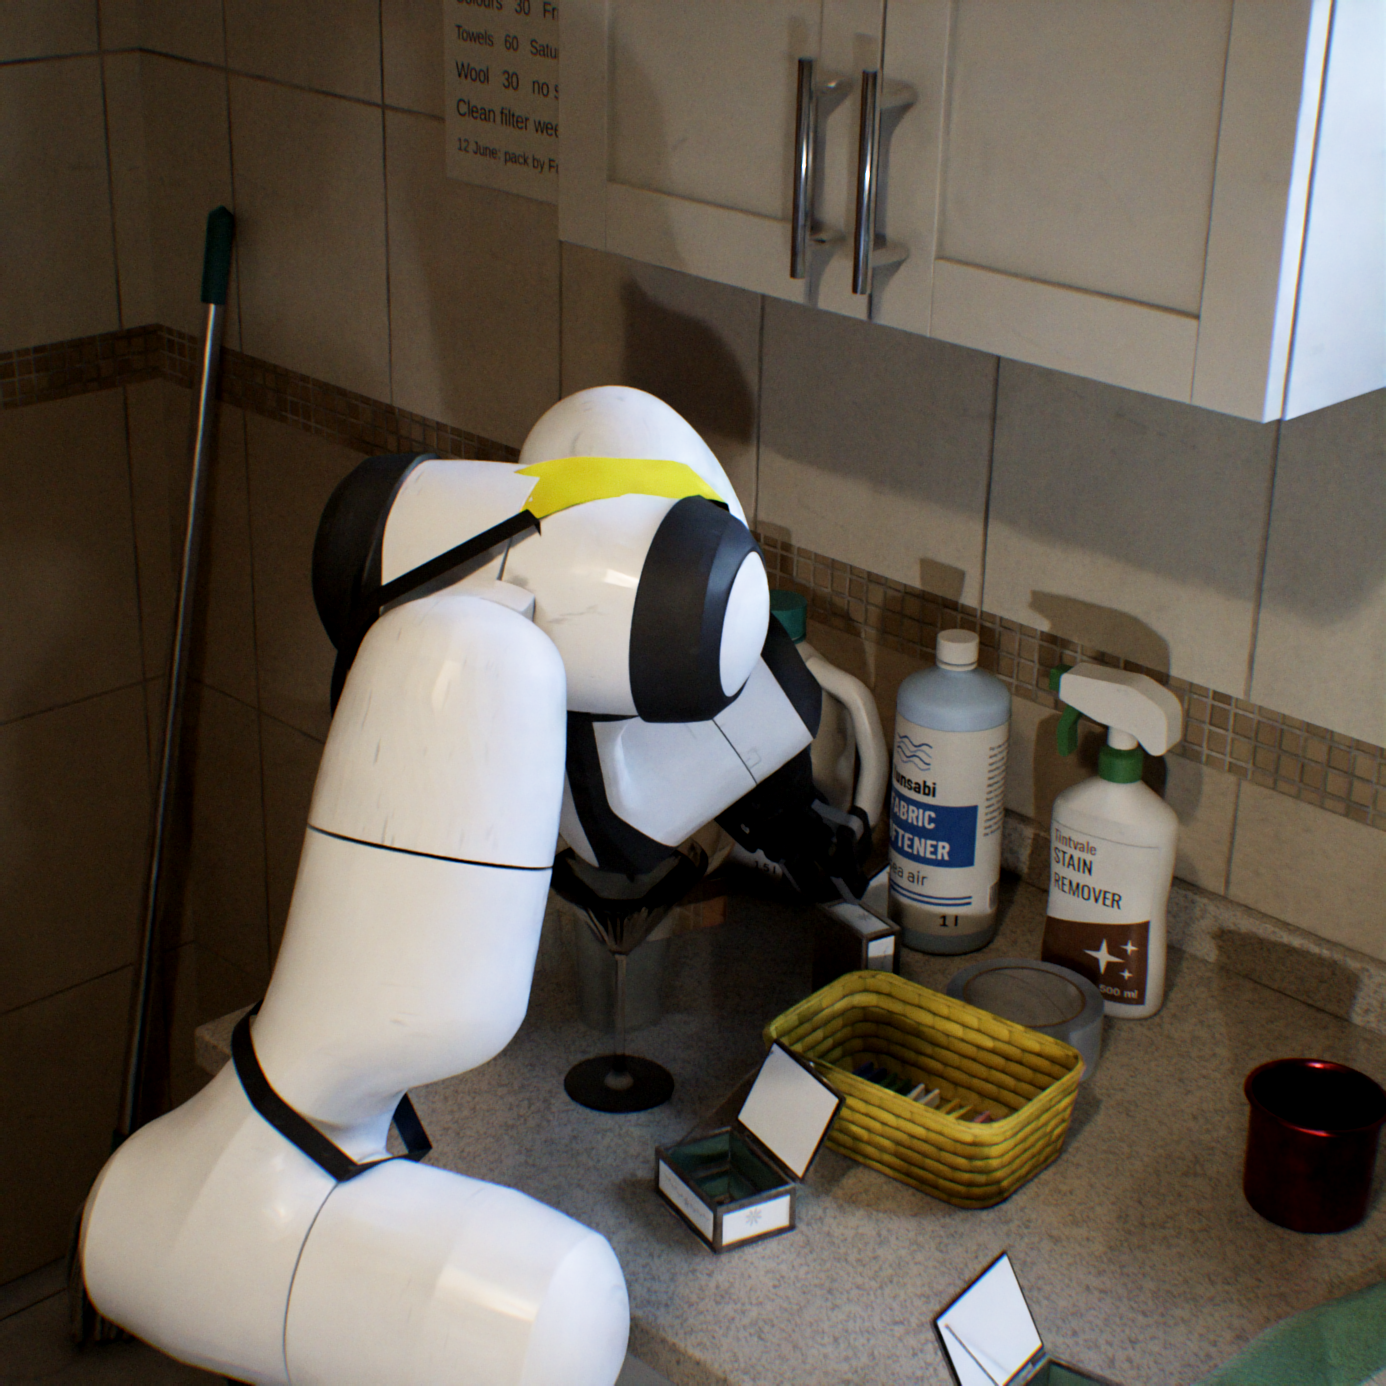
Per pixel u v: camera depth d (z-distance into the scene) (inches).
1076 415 76.63
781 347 84.65
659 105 69.44
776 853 71.71
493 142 92.23
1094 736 79.27
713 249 68.90
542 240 91.82
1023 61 60.47
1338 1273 63.25
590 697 46.81
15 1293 119.90
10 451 107.91
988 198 62.21
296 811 113.18
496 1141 67.75
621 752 58.49
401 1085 44.38
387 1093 44.92
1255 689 74.52
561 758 44.69
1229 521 73.68
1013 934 78.88
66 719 113.74
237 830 117.16
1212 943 77.18
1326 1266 63.50
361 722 43.64
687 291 87.16
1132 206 59.30
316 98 99.14
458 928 43.15
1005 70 60.91
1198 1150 68.08
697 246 69.31
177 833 119.95
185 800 119.72
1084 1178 66.74
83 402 109.72
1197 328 58.51
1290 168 55.77
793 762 67.98
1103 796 72.34
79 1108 120.57
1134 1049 72.75
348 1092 43.93
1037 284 61.42
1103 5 58.51
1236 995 75.71
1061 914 74.13
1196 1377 59.42
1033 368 77.34
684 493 47.92
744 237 67.96
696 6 67.54
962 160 62.49
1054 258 61.25
